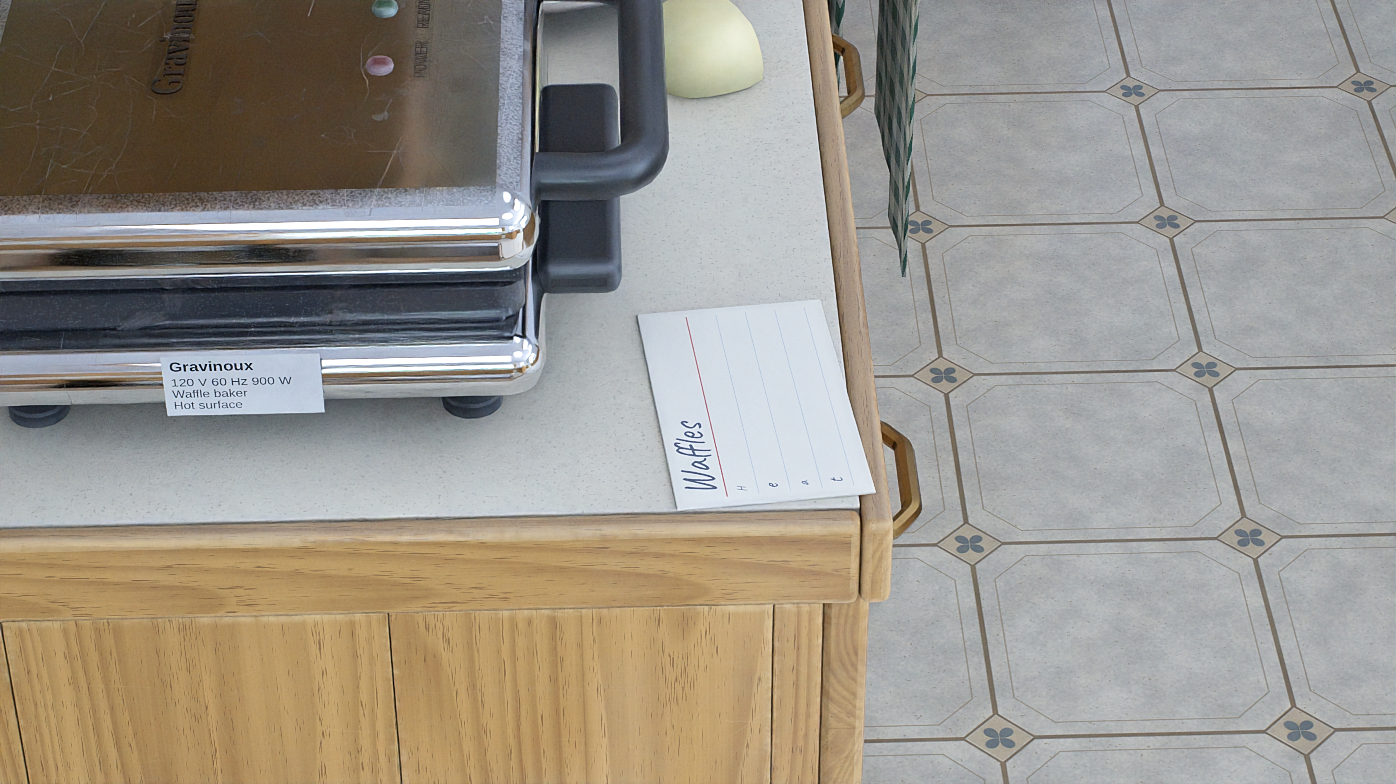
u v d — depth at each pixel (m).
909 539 2.632
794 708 1.268
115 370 1.227
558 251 1.277
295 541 1.210
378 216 1.191
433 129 1.229
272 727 1.266
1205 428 2.748
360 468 1.242
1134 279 2.923
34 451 1.251
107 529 1.213
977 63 3.220
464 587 1.225
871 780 2.410
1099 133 3.117
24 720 1.260
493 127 1.230
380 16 1.296
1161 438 2.737
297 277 1.209
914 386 2.796
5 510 1.222
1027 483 2.690
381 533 1.211
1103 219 2.999
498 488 1.232
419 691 1.257
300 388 1.232
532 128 1.242
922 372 2.812
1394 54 3.230
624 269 1.347
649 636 1.243
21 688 1.249
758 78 1.461
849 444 1.251
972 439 2.737
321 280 1.223
